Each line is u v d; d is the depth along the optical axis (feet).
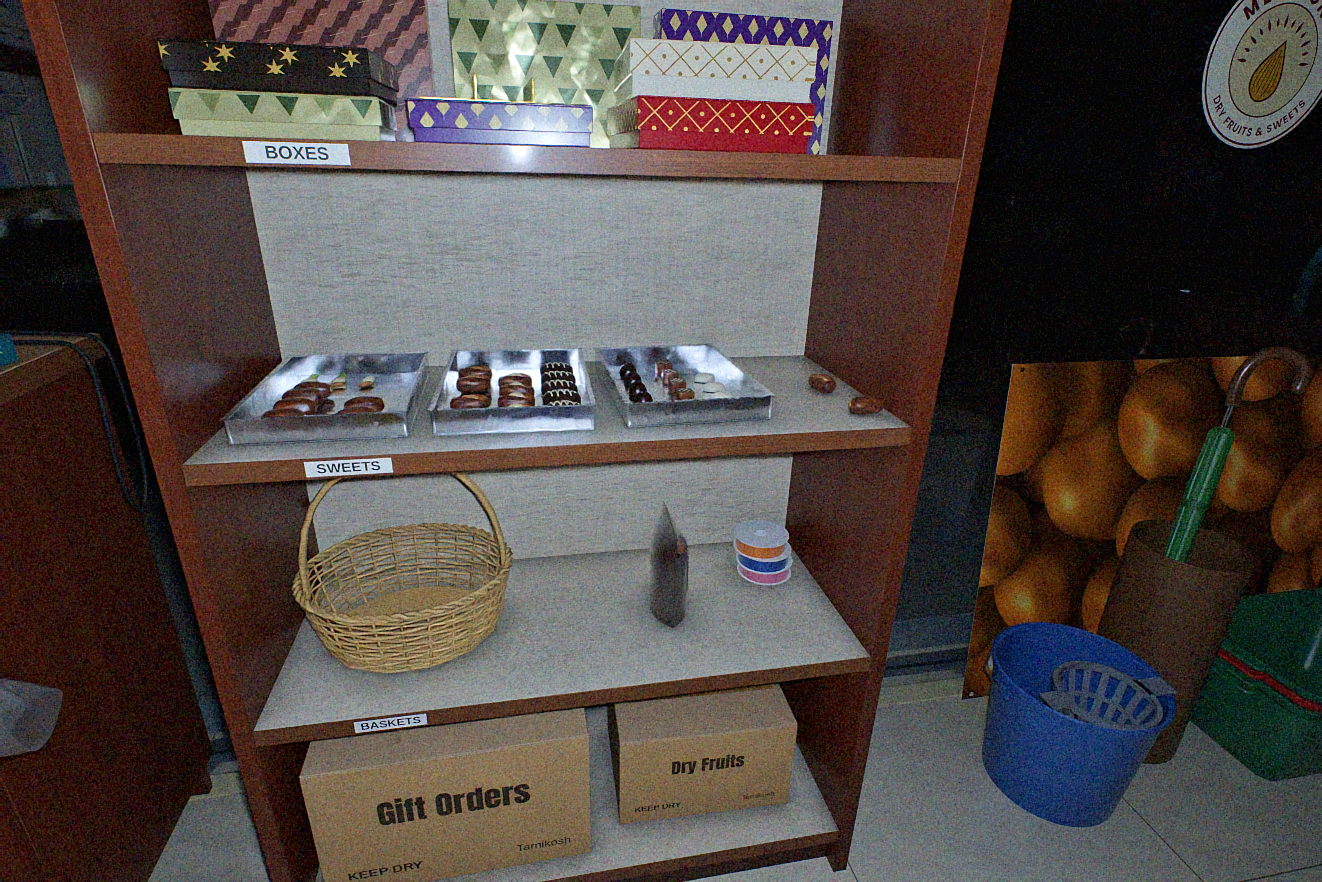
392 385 3.204
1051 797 4.186
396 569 3.706
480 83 2.935
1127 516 5.055
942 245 2.615
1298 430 5.147
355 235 3.256
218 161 2.039
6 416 2.695
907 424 2.914
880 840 4.127
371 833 3.284
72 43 1.888
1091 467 4.863
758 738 3.732
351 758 3.173
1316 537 5.505
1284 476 5.250
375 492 3.764
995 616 5.076
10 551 2.679
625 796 3.739
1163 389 4.795
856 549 3.440
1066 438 4.749
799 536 4.163
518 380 3.121
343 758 3.172
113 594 3.319
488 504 3.291
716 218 3.557
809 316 3.850
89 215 2.022
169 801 3.716
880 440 2.875
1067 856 4.060
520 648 3.345
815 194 3.610
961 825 4.236
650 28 3.166
